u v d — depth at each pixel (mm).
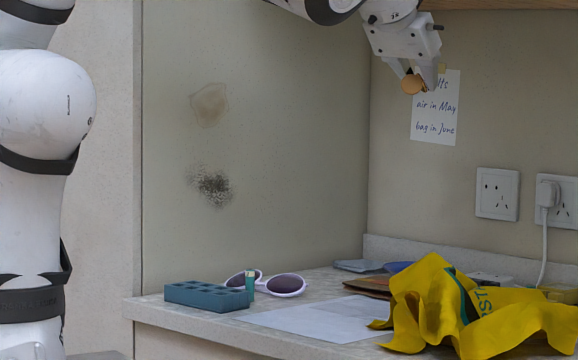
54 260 1293
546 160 1930
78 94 1188
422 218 2136
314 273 2099
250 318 1730
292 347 1600
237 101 1978
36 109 1169
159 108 1870
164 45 1860
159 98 1868
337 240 2187
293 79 2057
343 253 2202
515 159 1975
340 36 2122
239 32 1960
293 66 2053
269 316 1745
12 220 1246
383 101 2173
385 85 2165
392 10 1637
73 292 2005
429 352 1540
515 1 1917
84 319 1990
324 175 2141
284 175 2073
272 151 2047
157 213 1896
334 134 2144
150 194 1881
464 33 2022
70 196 1982
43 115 1172
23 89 1168
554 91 1903
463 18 2020
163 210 1903
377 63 2173
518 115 1961
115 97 1865
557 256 1935
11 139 1194
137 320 1843
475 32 2005
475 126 2028
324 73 2107
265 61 2008
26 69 1176
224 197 1987
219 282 2005
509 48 1958
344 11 1576
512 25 1948
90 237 1953
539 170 1942
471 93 2026
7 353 1258
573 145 1889
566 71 1882
